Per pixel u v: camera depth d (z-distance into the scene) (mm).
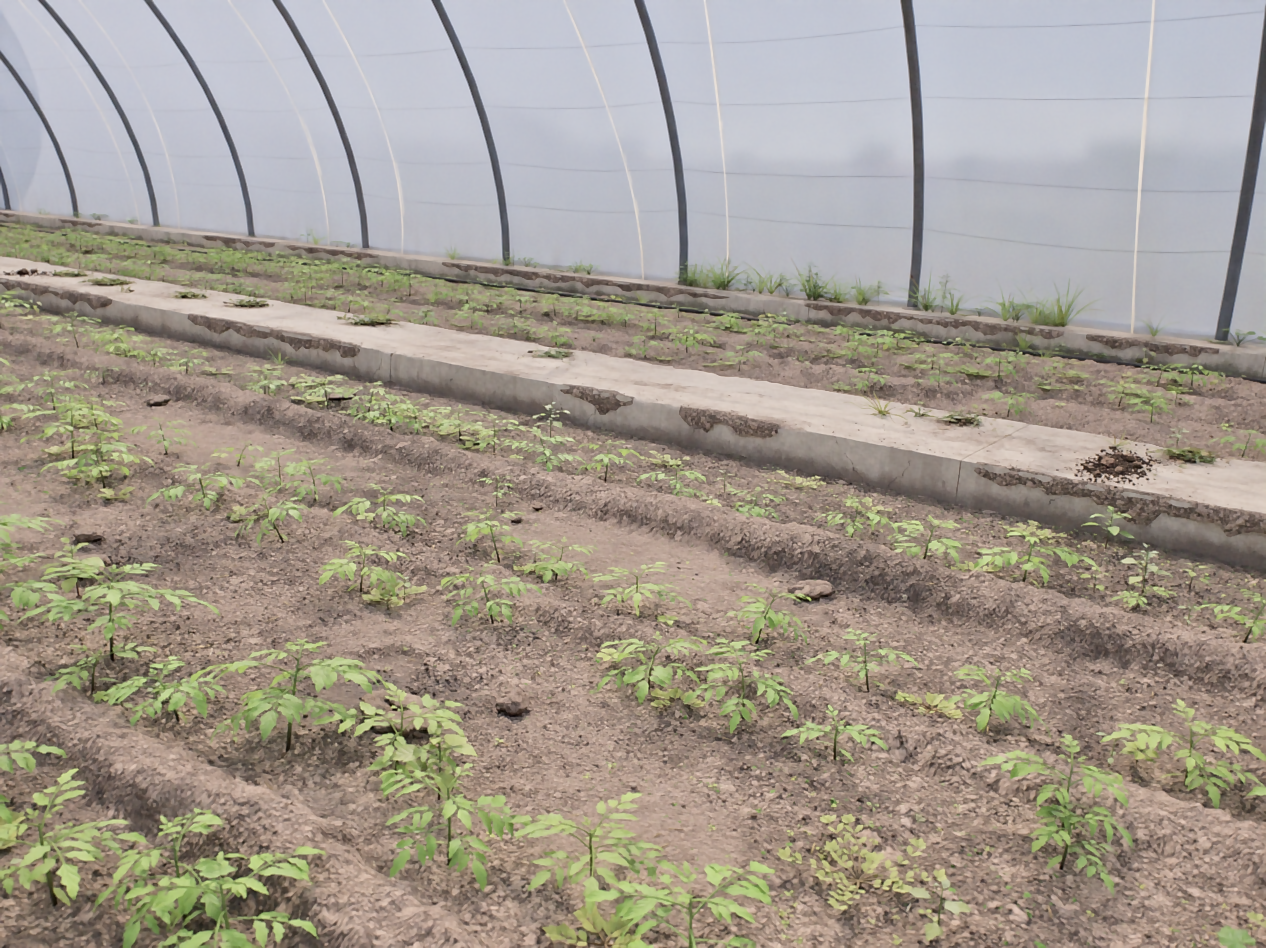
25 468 2479
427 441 2809
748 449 2913
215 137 9337
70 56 9779
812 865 1117
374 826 1177
